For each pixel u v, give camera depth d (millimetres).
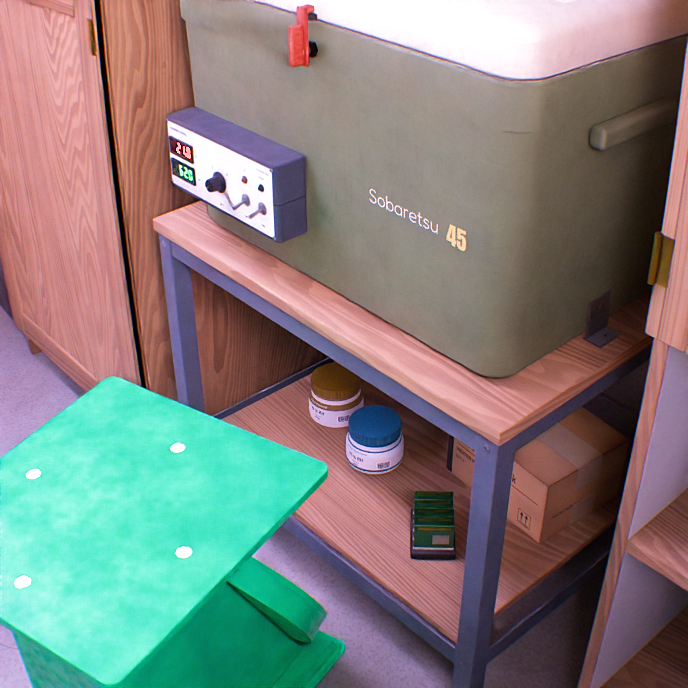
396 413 1505
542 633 1443
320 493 1466
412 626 1298
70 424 1193
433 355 1121
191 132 1227
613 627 1176
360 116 1047
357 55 1006
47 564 1003
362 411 1510
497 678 1377
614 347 1129
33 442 1165
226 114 1239
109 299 1589
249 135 1196
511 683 1369
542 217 975
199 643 1143
